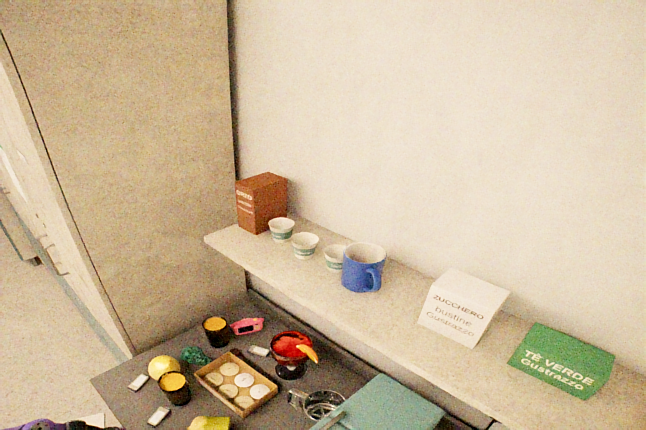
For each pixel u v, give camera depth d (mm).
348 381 1103
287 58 807
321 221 986
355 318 702
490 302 592
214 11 799
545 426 505
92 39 664
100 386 1024
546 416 519
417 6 570
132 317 1086
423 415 734
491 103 572
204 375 1089
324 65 752
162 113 849
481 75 560
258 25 816
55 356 2017
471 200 676
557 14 454
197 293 1236
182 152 942
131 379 1056
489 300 596
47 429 561
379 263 720
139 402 990
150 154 882
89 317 1688
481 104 583
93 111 737
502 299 599
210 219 1121
